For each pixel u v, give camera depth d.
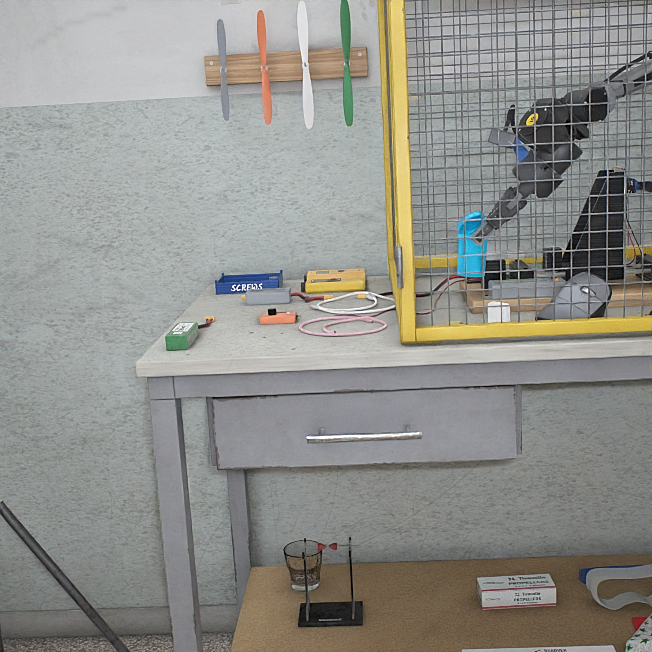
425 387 1.385
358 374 1.385
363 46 1.960
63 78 1.997
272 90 1.986
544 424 2.116
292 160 2.015
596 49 1.944
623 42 1.939
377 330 1.483
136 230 2.059
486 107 1.976
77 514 2.205
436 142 1.995
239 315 1.680
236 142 2.011
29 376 2.139
